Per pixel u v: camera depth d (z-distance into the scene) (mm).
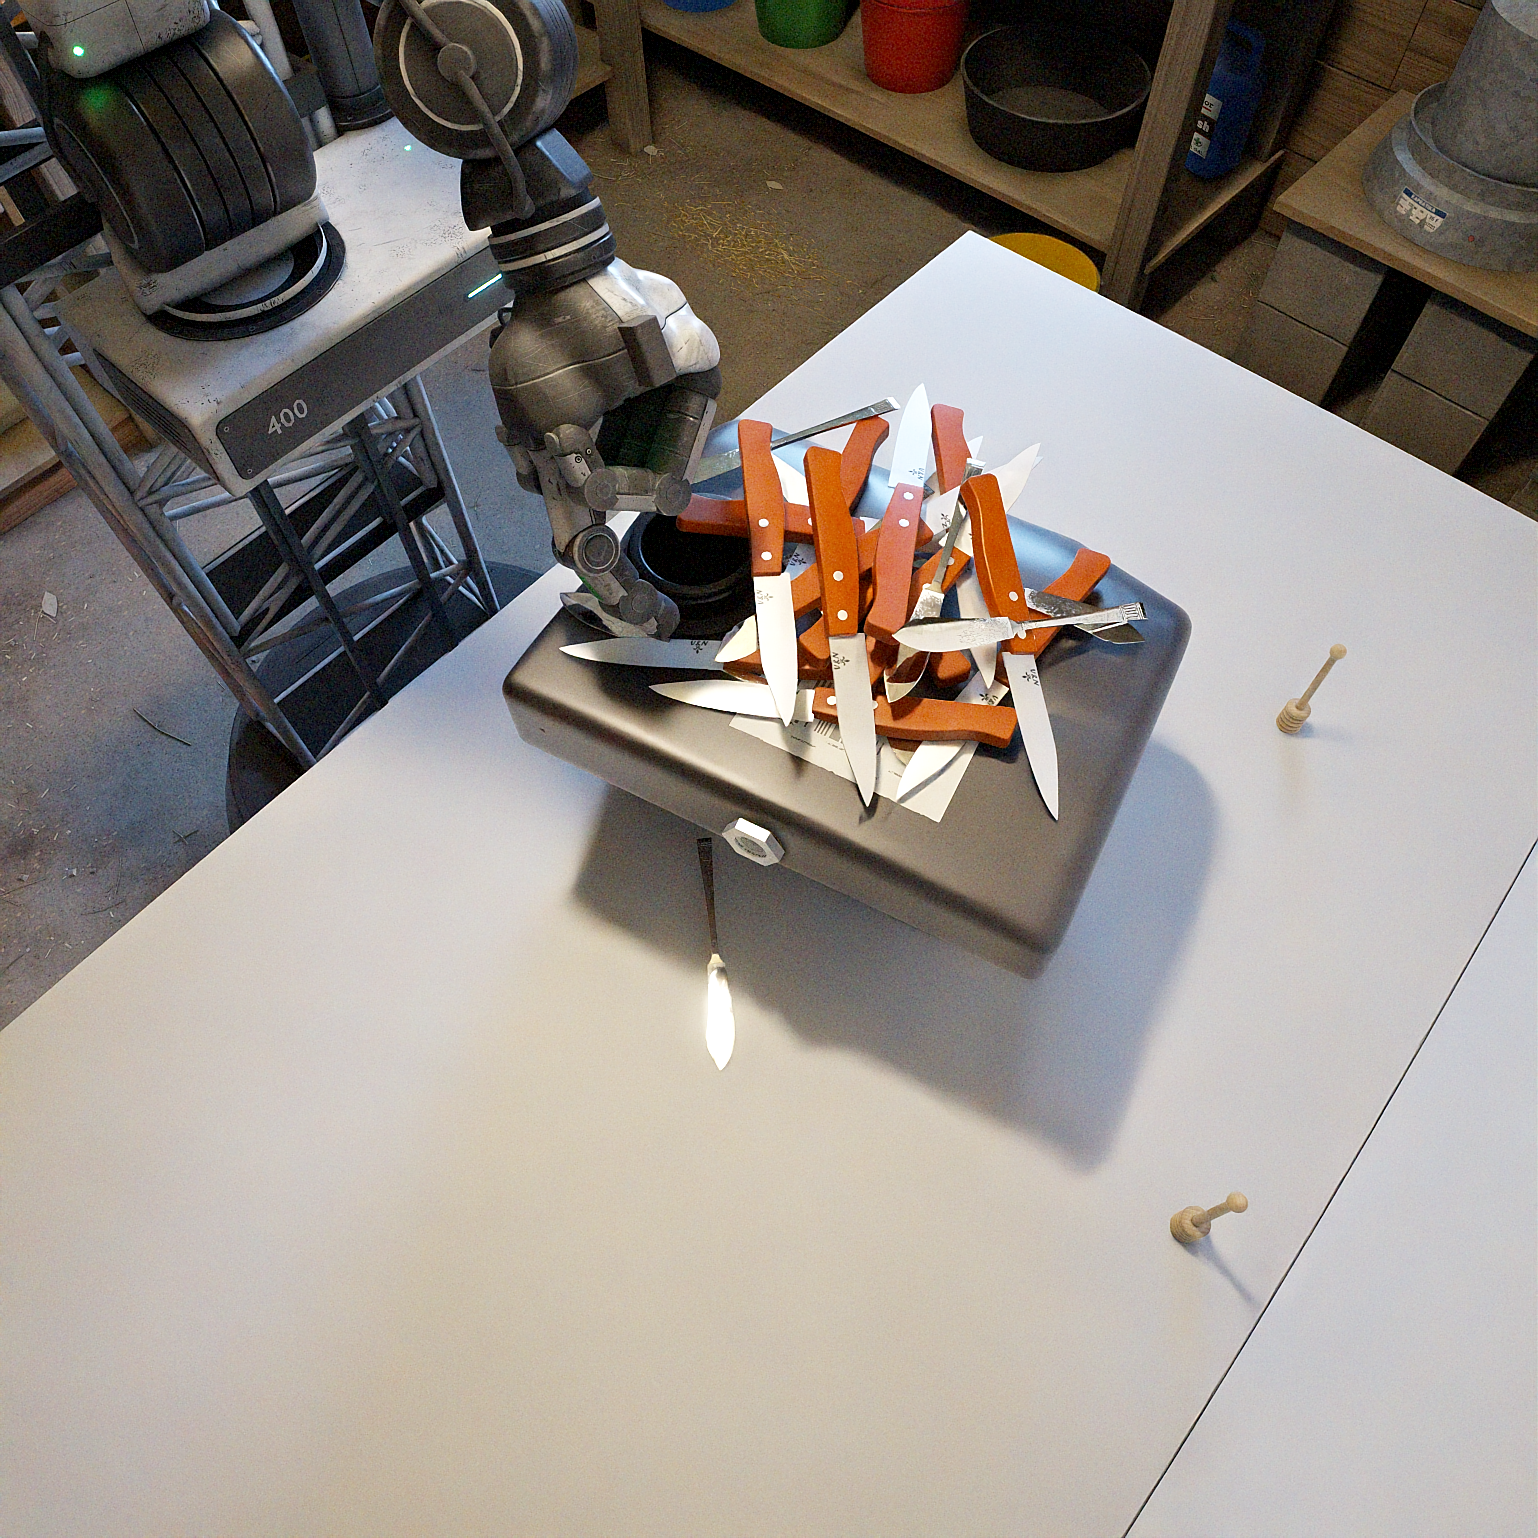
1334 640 979
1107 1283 727
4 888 1697
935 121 2320
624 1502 670
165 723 1843
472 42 472
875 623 641
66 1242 747
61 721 1848
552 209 529
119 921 1668
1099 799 652
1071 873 634
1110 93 2307
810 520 712
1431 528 1042
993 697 680
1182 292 2340
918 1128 780
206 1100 795
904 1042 810
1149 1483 670
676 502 599
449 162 916
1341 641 979
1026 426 1113
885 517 684
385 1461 682
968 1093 791
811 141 2627
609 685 695
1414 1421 446
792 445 807
